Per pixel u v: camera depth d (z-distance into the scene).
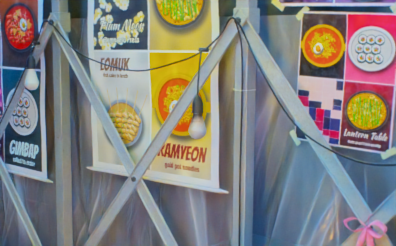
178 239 4.701
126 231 5.046
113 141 2.803
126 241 5.058
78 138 3.527
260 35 4.067
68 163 3.076
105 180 3.422
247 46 2.313
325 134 2.244
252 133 2.381
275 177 4.107
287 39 3.946
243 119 2.356
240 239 2.422
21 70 3.273
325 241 3.924
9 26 3.295
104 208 3.451
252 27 2.281
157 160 2.732
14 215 3.965
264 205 4.184
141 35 2.717
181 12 2.568
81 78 2.893
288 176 4.044
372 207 3.705
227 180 4.356
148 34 2.690
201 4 2.497
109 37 2.834
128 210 5.006
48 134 3.691
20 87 3.170
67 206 3.098
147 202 2.709
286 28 3.942
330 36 2.194
